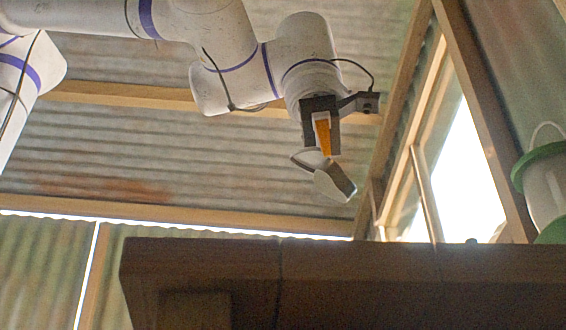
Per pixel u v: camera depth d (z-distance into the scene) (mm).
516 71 1196
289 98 927
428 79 1603
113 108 2261
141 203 2716
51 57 1299
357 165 2417
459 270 556
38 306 2391
